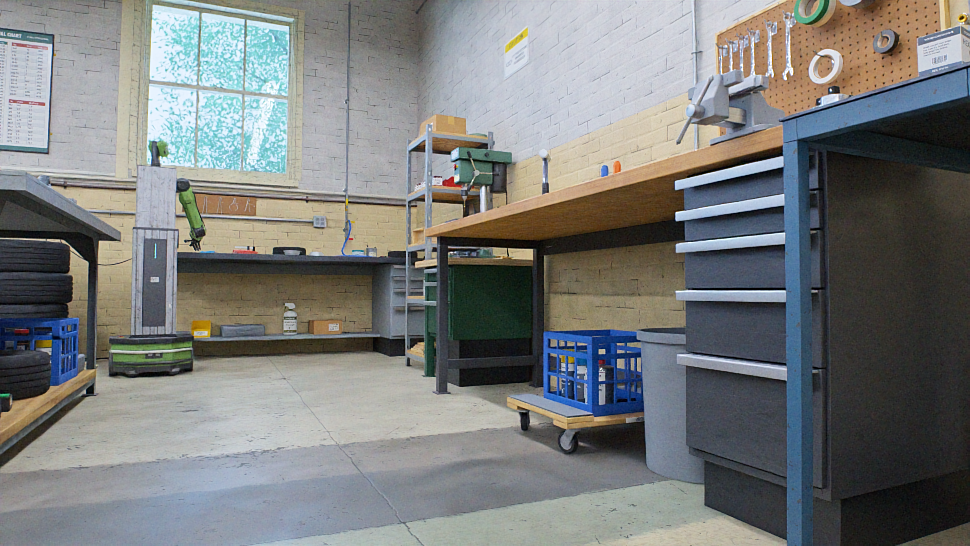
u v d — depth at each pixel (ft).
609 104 10.005
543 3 12.093
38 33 15.297
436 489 5.490
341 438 7.390
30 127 15.198
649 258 9.026
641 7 9.269
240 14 17.753
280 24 18.221
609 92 10.010
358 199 18.718
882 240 4.150
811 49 6.474
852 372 3.972
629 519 4.755
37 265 13.162
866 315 4.051
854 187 4.040
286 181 17.733
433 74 18.210
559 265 11.382
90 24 15.842
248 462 6.307
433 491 5.434
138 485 5.497
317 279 18.128
